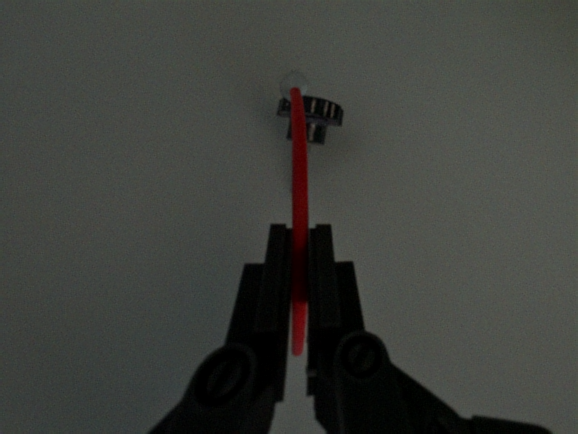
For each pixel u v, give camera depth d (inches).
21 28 7.34
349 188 7.67
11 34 7.20
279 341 2.60
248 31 9.33
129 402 4.66
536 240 8.25
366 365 2.44
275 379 2.65
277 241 3.53
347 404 2.14
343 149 8.18
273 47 9.28
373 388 2.27
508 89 11.17
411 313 6.47
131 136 6.73
